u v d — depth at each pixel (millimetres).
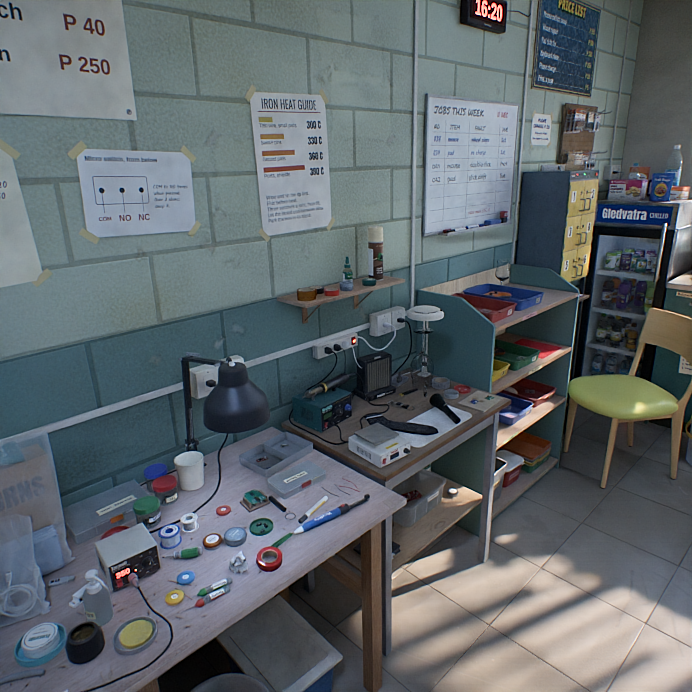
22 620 1081
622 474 2831
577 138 3024
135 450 1531
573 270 2794
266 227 1680
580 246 2791
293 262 1790
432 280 2370
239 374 1137
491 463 2081
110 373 1430
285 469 1591
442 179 2247
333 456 1762
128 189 1355
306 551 1253
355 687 1721
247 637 1729
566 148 2956
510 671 1761
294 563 1216
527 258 2798
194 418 1648
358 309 2069
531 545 2330
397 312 2171
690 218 3198
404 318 2212
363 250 2017
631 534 2382
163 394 1544
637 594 2056
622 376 2910
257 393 1165
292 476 1504
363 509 1399
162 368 1535
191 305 1557
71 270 1306
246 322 1708
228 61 1476
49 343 1306
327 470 1581
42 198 1229
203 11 1398
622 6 3112
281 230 1722
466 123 2280
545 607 2008
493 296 2356
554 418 2838
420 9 1956
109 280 1375
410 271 2242
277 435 1731
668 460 2950
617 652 1818
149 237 1426
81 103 1239
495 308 2307
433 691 1701
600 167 3382
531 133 2693
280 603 1863
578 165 2743
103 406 1436
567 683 1716
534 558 2254
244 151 1571
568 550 2295
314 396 1807
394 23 1880
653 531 2397
